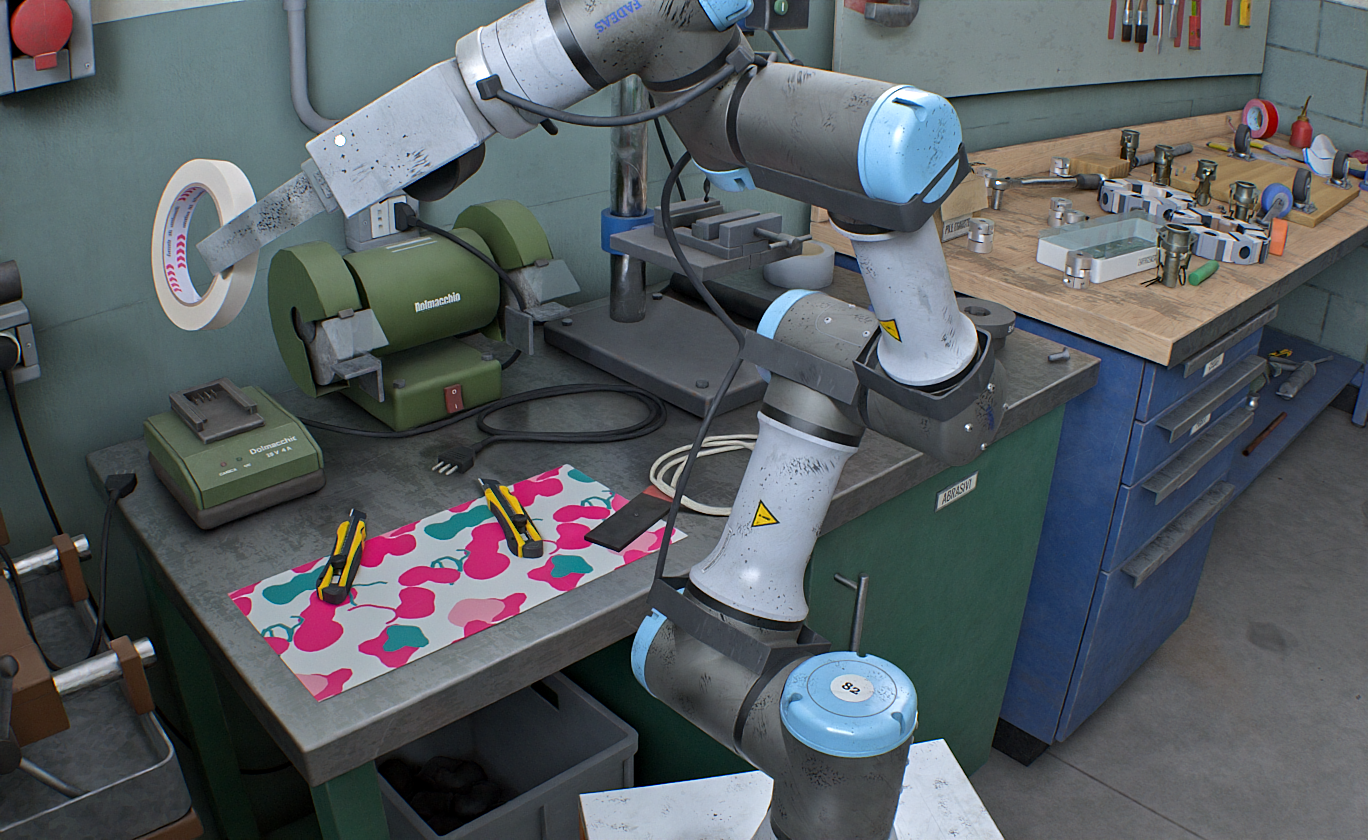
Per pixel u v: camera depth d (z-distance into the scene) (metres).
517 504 1.095
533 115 0.592
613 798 0.893
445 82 0.550
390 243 1.357
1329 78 3.167
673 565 1.032
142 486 1.126
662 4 0.549
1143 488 1.692
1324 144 2.673
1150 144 2.789
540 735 1.502
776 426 0.761
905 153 0.525
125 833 0.837
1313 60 3.190
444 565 1.017
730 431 1.283
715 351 1.417
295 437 1.113
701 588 0.780
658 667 0.798
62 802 0.869
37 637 1.083
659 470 1.196
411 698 0.847
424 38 1.329
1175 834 1.788
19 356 1.064
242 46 1.168
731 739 0.755
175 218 0.694
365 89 1.300
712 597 0.772
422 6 1.310
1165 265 1.700
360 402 1.303
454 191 1.446
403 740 0.851
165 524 1.060
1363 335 3.345
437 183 0.602
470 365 1.298
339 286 1.144
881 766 0.693
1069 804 1.877
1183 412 1.665
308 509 1.100
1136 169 2.540
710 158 0.636
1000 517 1.523
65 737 0.947
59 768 0.908
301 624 0.924
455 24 1.352
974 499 1.445
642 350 1.415
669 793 0.901
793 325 0.762
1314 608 2.413
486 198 1.486
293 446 1.103
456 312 1.269
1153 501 1.754
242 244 0.627
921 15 1.927
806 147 0.561
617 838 0.852
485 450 1.226
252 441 1.093
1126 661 1.981
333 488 1.140
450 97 0.553
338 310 1.139
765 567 0.771
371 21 1.270
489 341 1.511
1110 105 2.624
